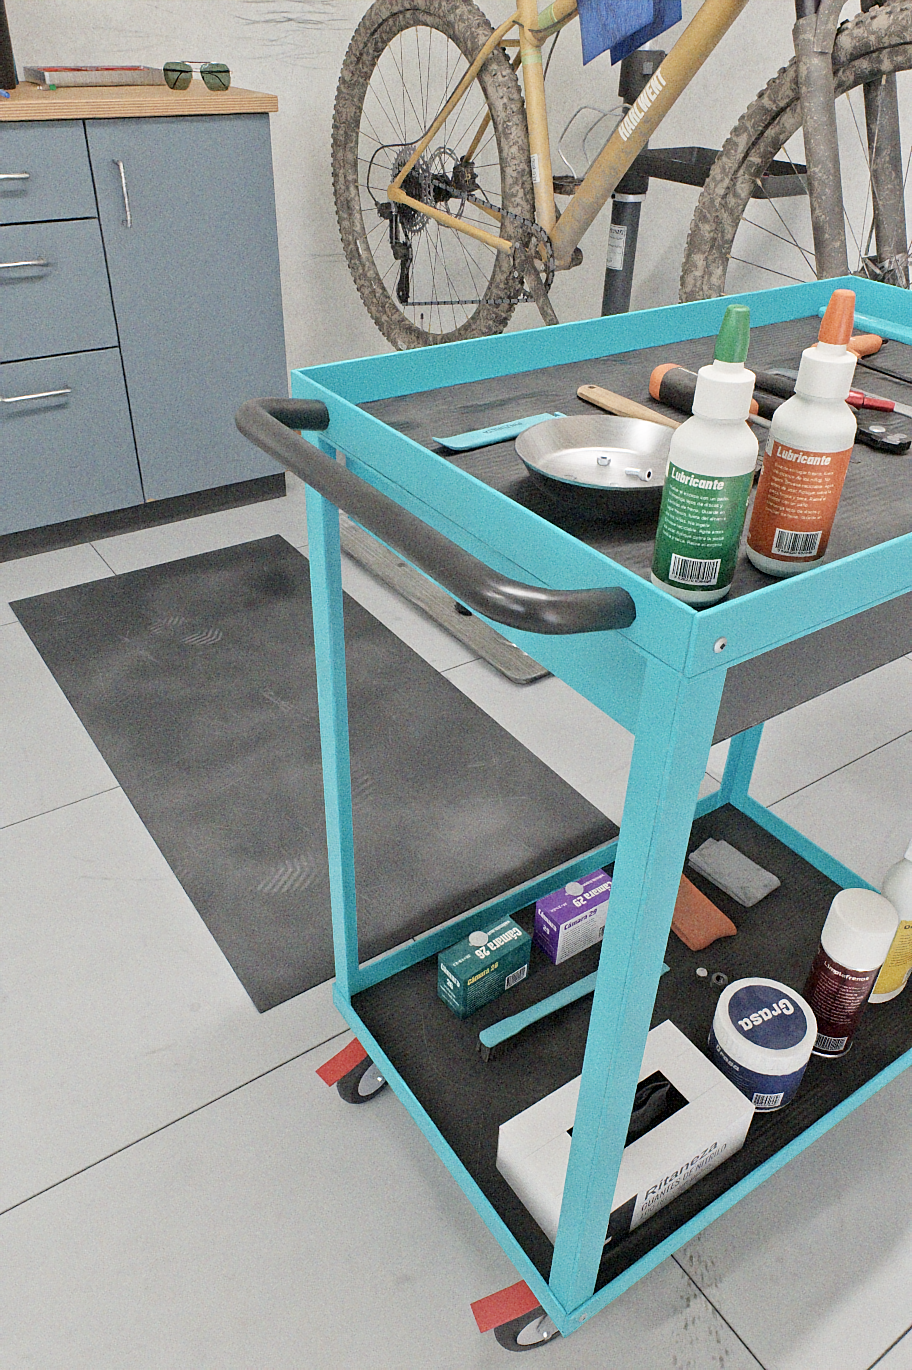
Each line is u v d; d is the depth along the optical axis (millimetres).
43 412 2091
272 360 2324
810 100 1262
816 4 1233
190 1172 1114
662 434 665
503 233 1916
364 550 2346
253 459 2418
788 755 1758
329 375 766
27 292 1966
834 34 1239
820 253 1314
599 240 2572
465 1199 1097
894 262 1362
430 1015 1140
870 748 1781
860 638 617
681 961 1214
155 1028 1265
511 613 474
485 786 1660
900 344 966
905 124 1845
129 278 2060
